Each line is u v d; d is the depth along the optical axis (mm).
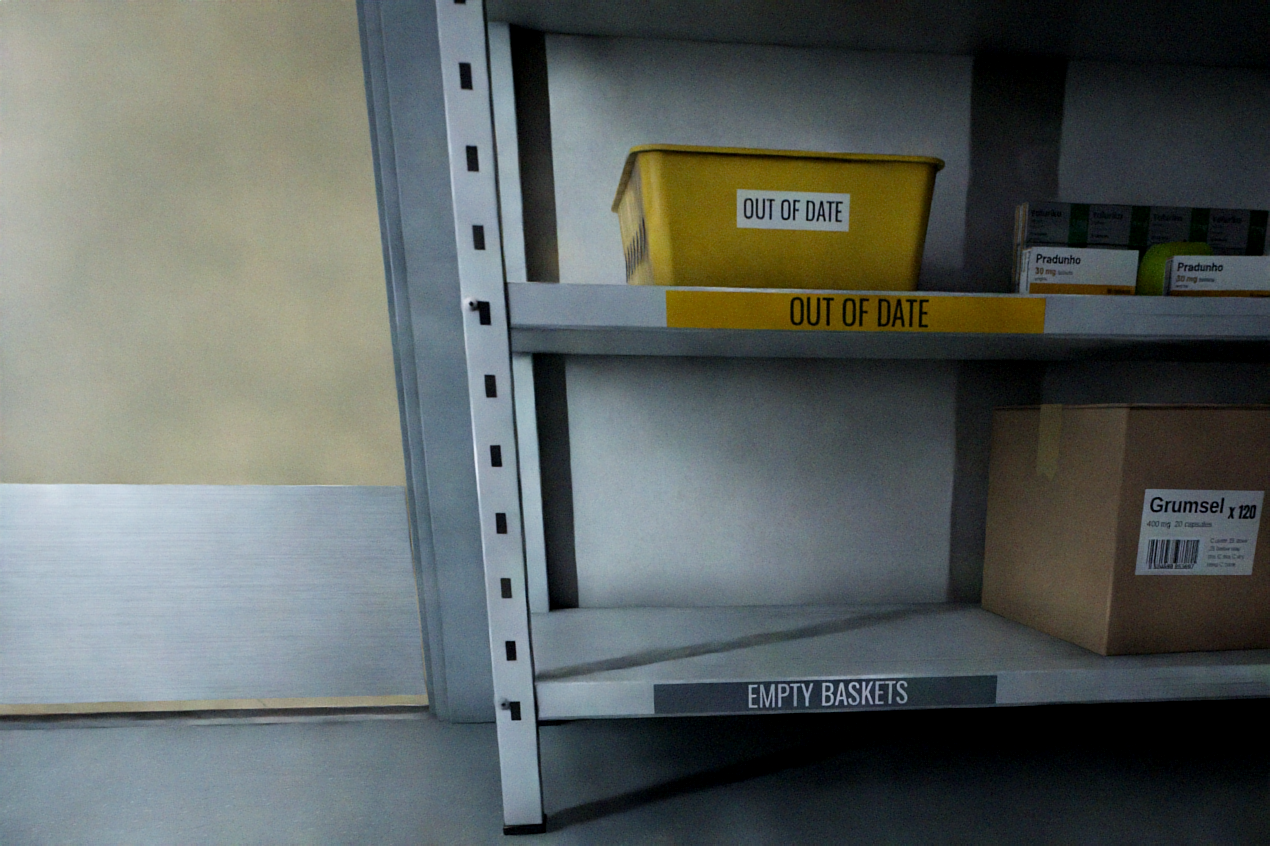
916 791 1166
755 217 958
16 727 1368
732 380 1340
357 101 1254
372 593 1413
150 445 1329
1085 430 1127
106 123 1229
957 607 1412
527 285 904
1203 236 1256
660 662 1090
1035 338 978
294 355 1321
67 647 1383
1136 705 1518
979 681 1060
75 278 1268
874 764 1256
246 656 1415
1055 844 1024
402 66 1189
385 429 1358
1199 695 1096
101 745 1306
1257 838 1041
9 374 1288
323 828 1053
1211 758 1284
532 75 1218
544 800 1133
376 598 1415
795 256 976
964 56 1270
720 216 953
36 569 1352
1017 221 1237
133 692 1410
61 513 1337
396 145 1210
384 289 1313
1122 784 1192
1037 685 1069
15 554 1344
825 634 1234
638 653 1130
